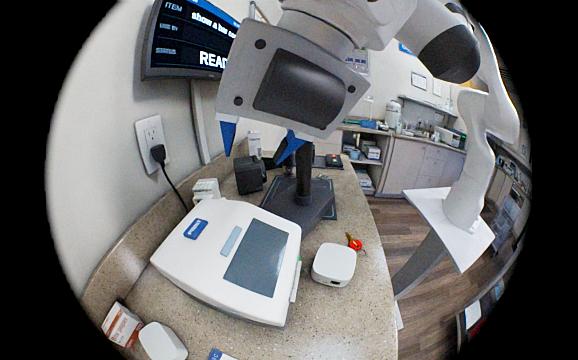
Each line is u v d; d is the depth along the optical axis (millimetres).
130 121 166
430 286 654
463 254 148
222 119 109
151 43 106
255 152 610
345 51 68
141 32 90
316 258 220
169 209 278
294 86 68
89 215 79
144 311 98
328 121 90
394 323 113
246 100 86
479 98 109
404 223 1395
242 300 96
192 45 200
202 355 76
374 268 215
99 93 71
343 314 152
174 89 260
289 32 55
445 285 574
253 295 103
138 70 141
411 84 1500
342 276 186
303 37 60
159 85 212
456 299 371
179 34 152
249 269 122
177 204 305
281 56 60
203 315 140
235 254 129
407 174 1590
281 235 171
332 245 241
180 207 315
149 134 215
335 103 80
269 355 99
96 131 90
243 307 91
